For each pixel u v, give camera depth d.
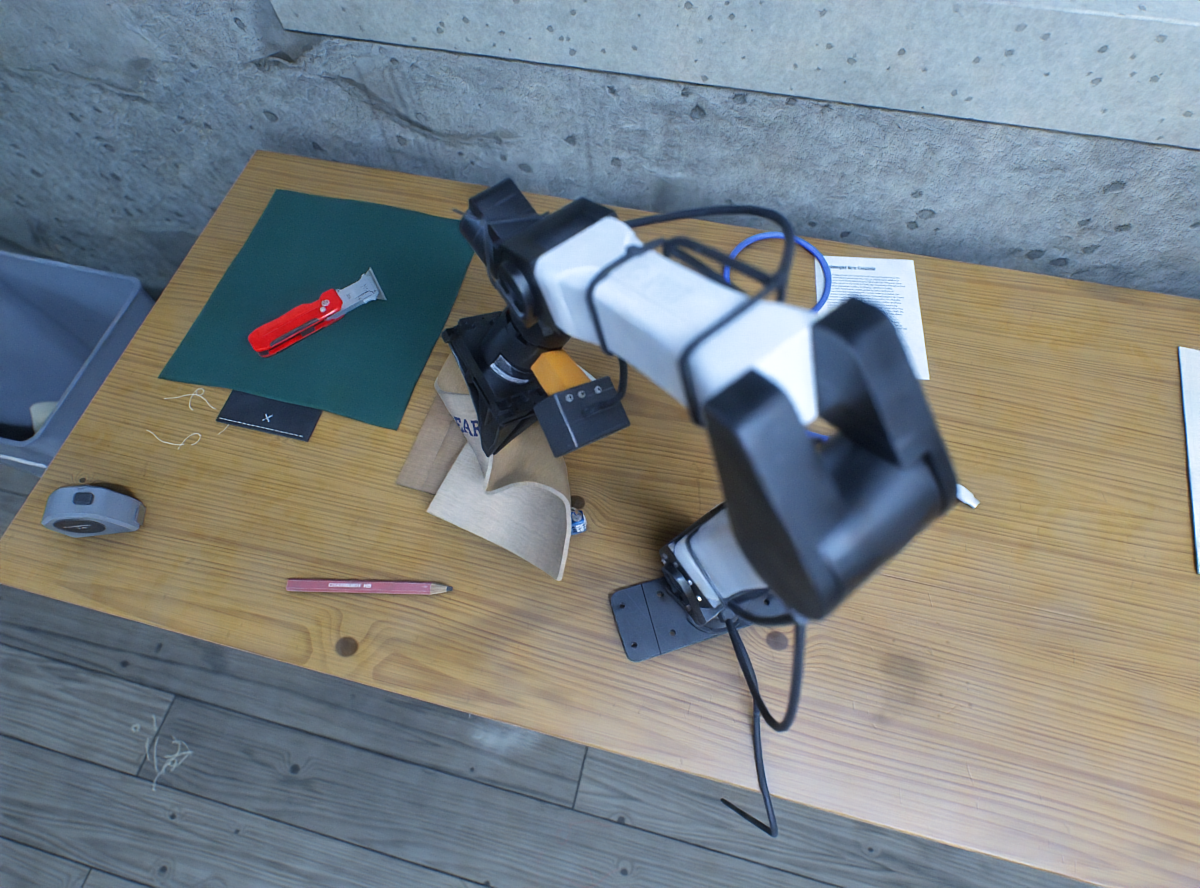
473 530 0.692
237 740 1.362
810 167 0.811
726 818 1.271
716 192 0.883
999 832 0.574
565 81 0.787
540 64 0.775
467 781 1.314
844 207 0.853
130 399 0.798
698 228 0.884
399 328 0.829
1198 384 0.753
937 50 0.648
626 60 0.738
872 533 0.290
